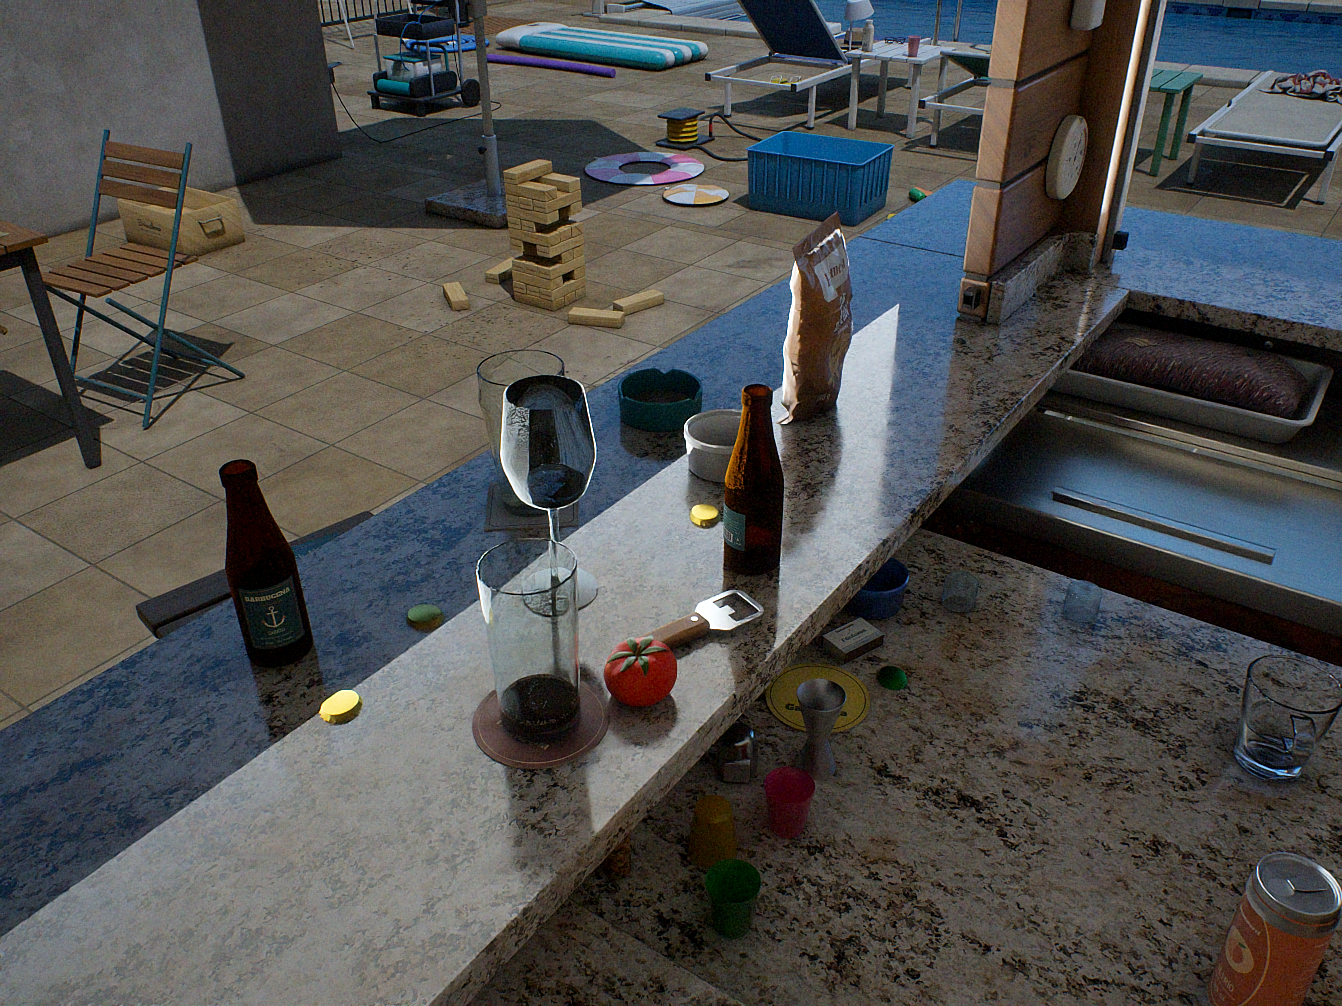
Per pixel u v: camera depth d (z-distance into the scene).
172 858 0.759
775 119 7.260
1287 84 6.329
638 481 1.186
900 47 6.879
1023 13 1.348
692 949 0.890
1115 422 1.582
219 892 0.734
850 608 1.258
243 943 0.701
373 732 0.862
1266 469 1.675
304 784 0.816
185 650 0.950
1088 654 1.199
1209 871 0.951
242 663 0.934
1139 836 0.984
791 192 5.415
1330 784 1.035
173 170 5.715
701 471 1.183
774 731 1.102
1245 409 1.559
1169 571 1.317
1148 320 1.746
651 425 1.276
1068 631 1.233
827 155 5.665
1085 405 1.605
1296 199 5.649
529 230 4.333
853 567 1.046
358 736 0.858
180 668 0.930
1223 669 1.176
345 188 5.979
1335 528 1.373
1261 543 1.346
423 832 0.776
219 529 3.096
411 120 7.333
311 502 3.214
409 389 3.850
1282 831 0.988
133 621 2.741
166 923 0.714
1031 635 1.228
